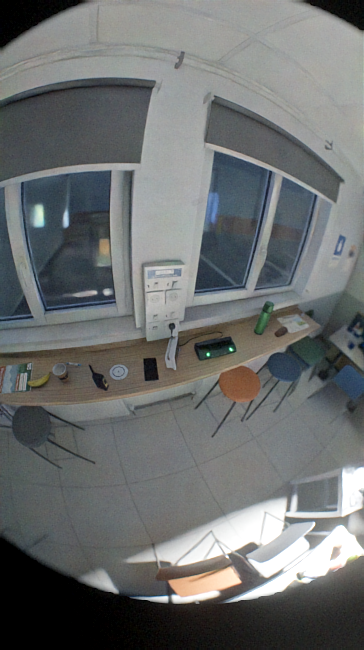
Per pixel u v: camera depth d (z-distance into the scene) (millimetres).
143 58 257
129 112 409
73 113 318
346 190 1134
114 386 776
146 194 658
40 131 296
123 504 651
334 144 805
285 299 1533
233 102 472
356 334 1760
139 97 379
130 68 280
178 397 1692
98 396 704
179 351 1057
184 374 916
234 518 612
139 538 366
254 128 600
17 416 579
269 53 196
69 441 1025
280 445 1261
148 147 547
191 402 1716
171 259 870
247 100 516
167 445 1259
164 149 575
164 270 830
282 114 598
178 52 248
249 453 1217
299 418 1525
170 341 948
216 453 1225
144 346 1050
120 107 382
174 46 224
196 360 1012
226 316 1244
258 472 1025
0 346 618
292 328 1361
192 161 646
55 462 772
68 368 789
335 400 1670
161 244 808
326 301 2106
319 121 607
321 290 1825
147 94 380
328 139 712
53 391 641
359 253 1973
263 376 2092
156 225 750
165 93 415
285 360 1417
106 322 997
